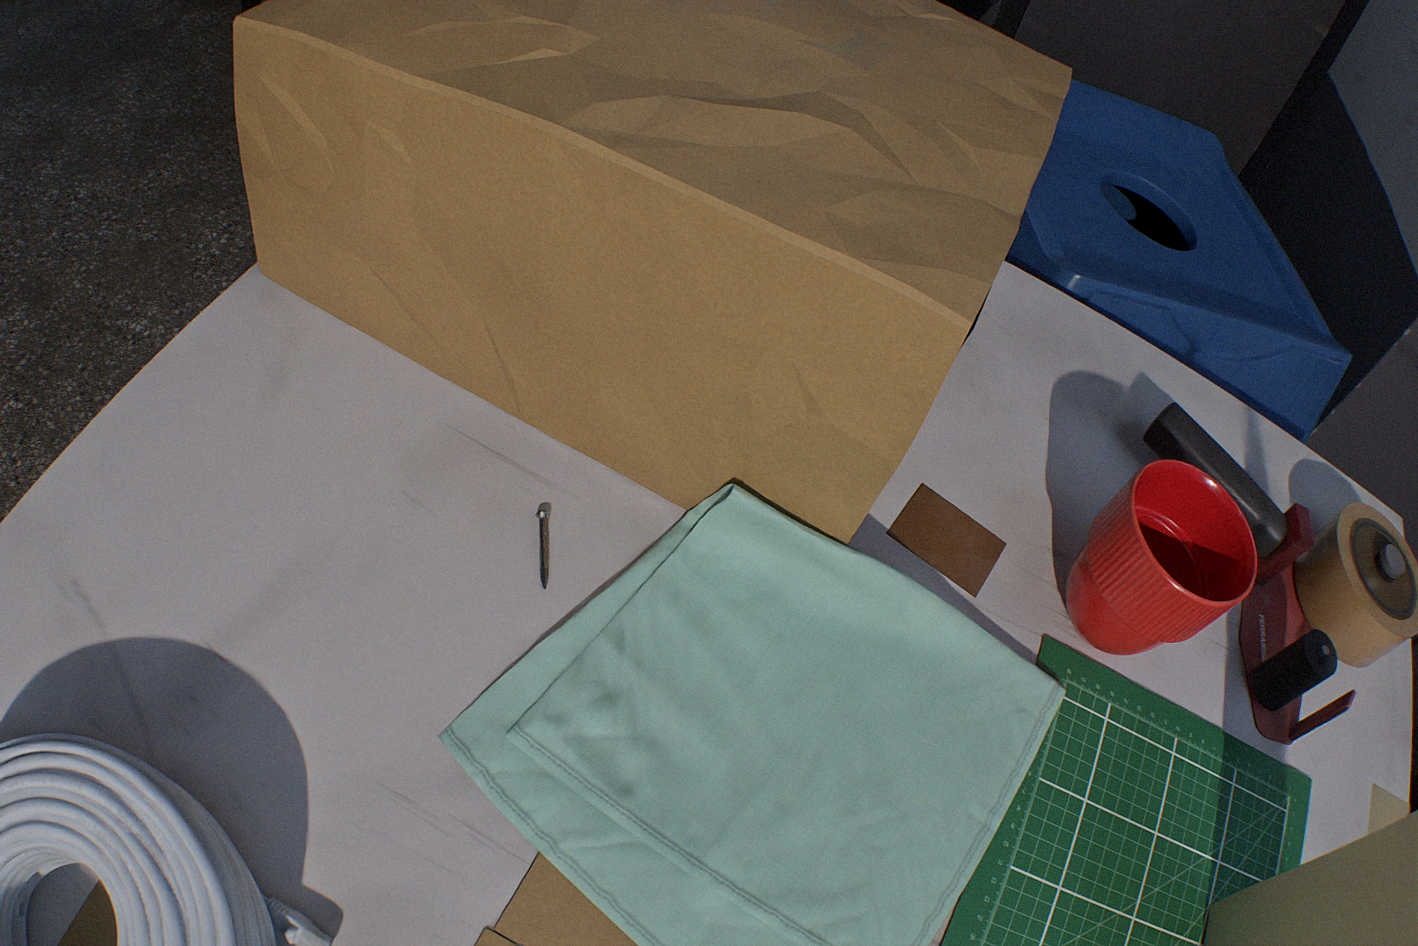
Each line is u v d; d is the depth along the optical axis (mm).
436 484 442
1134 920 368
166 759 340
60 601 366
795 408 369
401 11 360
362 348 481
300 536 413
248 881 296
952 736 409
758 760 389
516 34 359
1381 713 465
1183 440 502
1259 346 769
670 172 319
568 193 343
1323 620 476
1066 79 450
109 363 1498
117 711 346
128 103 1960
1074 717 427
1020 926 361
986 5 1862
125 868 264
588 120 327
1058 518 501
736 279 335
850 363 339
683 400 398
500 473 452
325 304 483
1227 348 773
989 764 403
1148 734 428
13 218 1670
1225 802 411
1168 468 408
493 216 369
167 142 1881
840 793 386
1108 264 780
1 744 277
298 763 354
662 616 420
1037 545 487
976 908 364
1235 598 366
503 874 346
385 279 439
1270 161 1638
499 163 346
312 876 328
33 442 1373
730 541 440
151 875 263
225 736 353
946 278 309
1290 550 467
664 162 322
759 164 331
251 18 349
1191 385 599
